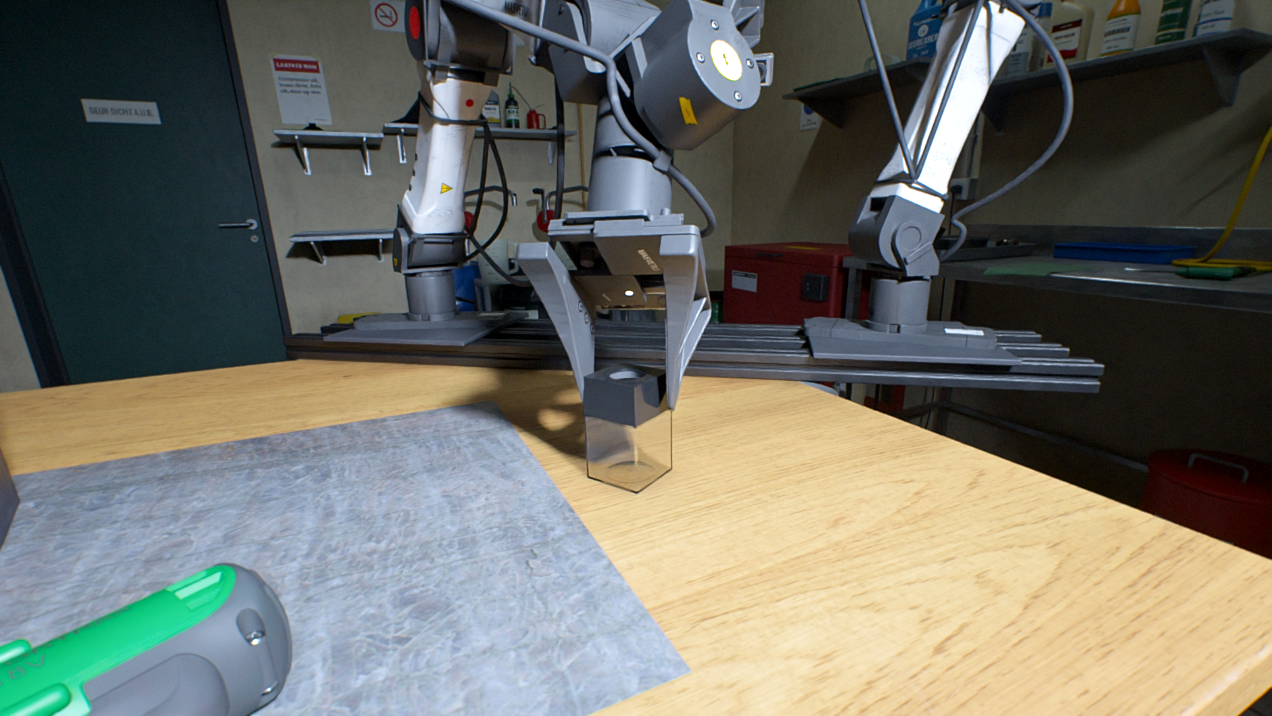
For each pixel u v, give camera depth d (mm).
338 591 287
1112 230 1921
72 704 163
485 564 307
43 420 544
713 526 341
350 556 316
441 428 502
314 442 476
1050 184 2085
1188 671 229
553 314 363
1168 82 1749
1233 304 1179
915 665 235
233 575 209
